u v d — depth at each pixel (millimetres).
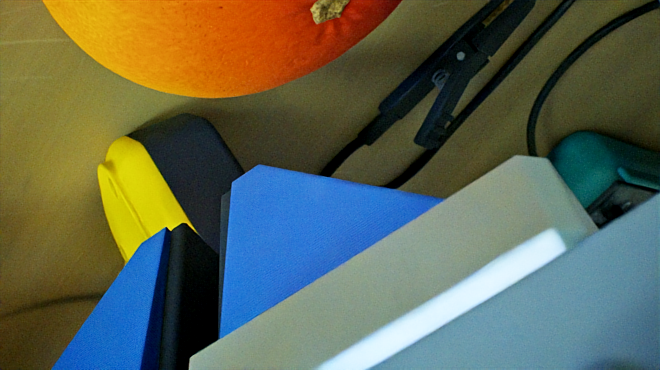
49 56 272
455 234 63
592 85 470
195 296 95
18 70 269
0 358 381
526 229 59
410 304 60
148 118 316
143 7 215
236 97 332
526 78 429
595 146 485
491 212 62
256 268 84
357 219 80
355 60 352
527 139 449
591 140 487
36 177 309
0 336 368
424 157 431
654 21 453
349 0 229
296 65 242
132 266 102
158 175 284
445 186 470
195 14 216
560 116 478
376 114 387
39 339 385
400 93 378
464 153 454
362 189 83
